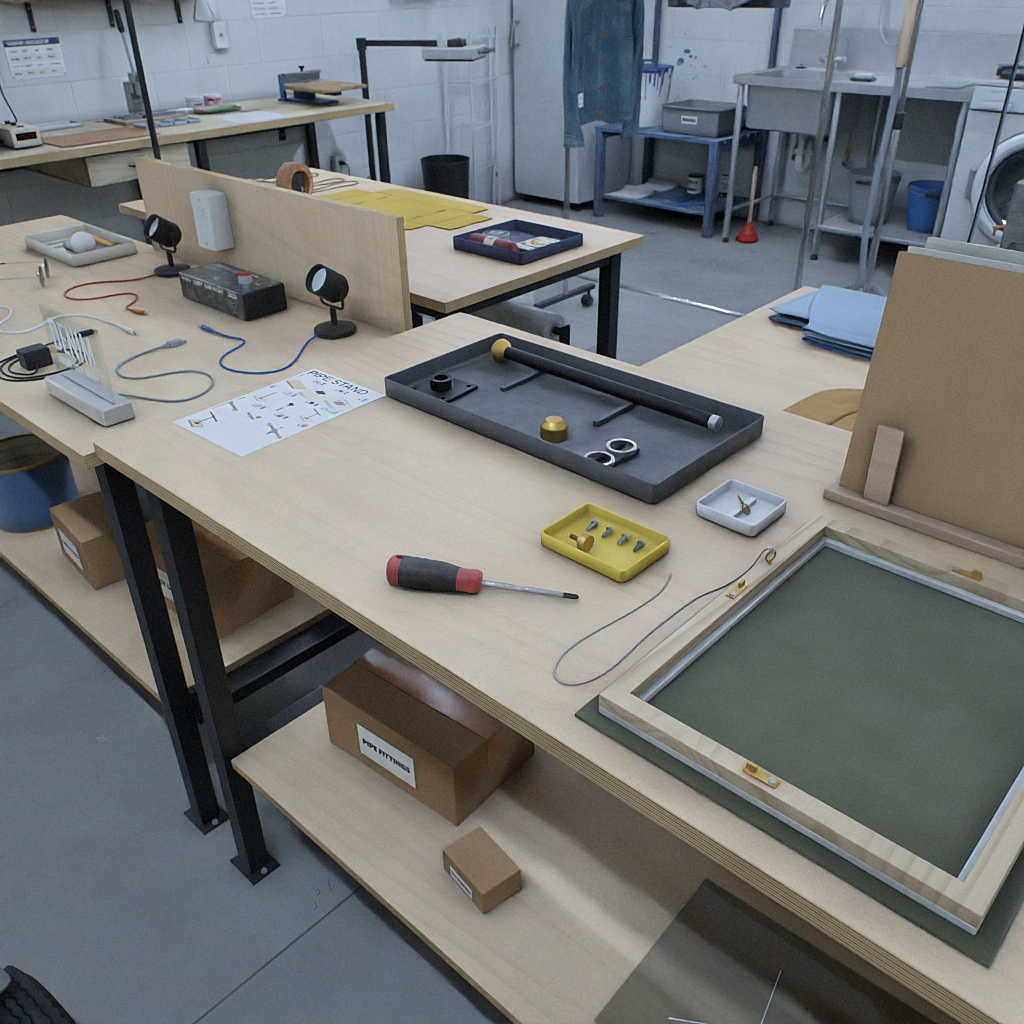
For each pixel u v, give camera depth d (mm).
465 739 1429
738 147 5455
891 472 1055
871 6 4979
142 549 1505
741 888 1344
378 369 1492
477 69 5856
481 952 1263
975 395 986
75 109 4206
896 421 1051
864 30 5038
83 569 2021
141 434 1299
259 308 1823
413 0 5330
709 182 5396
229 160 4838
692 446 1237
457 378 1447
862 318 1802
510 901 1331
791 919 1300
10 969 1322
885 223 5037
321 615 1929
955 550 1019
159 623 1580
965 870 651
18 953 1598
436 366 1459
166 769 1957
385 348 1572
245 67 4728
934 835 687
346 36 5092
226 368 1602
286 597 1961
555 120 5954
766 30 5409
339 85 4544
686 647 850
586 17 3600
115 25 4201
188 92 4558
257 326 1793
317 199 1752
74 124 4065
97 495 2111
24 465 2326
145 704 2130
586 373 1384
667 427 1287
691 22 5702
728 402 1364
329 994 1526
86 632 1896
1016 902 638
